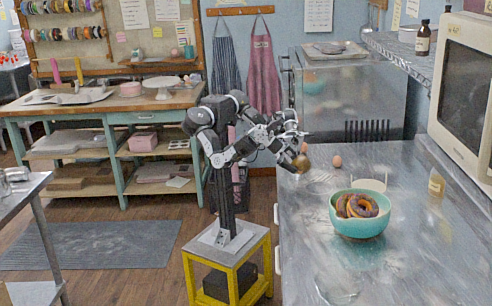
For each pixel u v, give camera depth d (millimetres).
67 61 3596
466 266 1285
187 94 3265
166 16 3431
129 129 3718
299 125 2288
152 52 3551
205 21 3379
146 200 3610
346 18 3348
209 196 3287
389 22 2769
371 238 1441
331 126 2287
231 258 2066
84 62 3596
